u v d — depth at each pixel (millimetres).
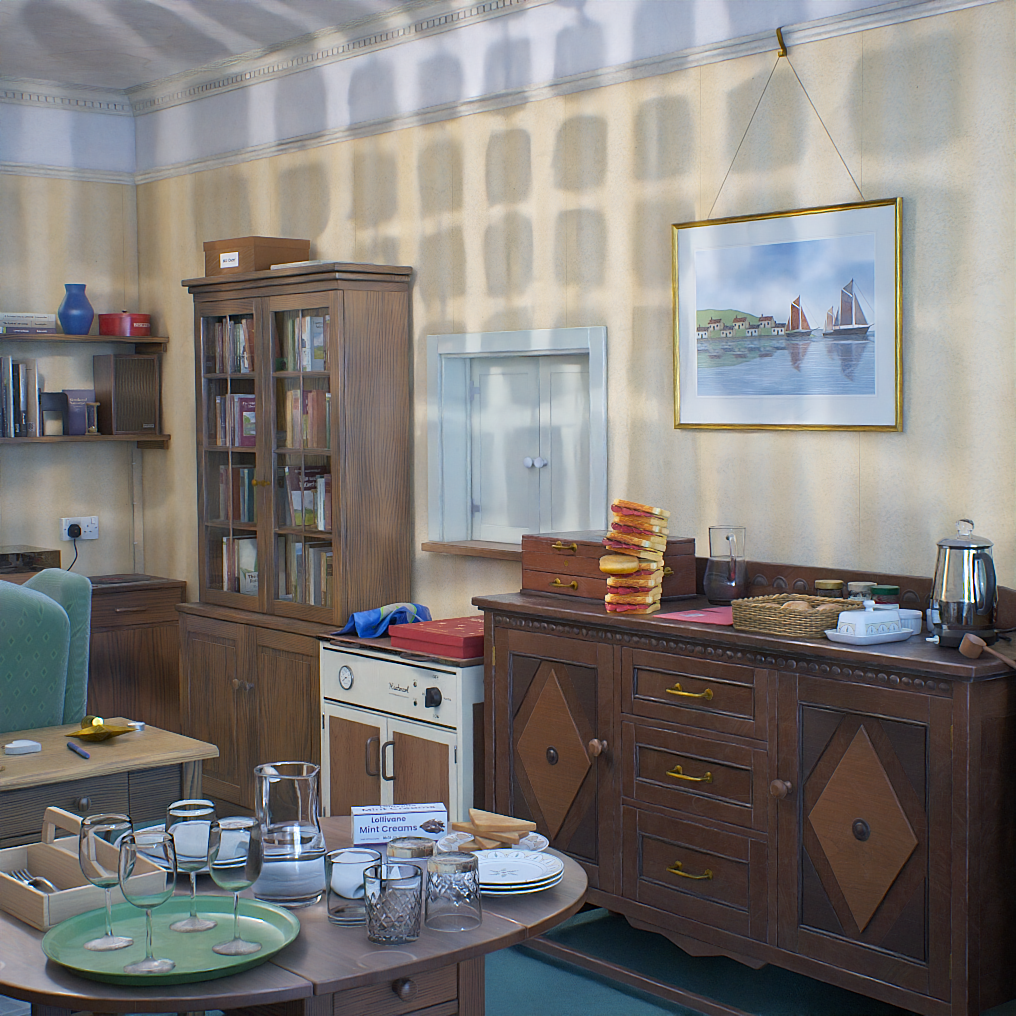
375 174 5628
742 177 4389
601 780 4159
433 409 5413
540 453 5199
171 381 6746
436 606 5471
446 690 4663
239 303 5760
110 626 6467
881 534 4095
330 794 5119
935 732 3395
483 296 5221
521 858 2585
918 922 3451
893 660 3434
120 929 2334
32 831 3358
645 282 4677
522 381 5255
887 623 3614
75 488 6790
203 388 5980
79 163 6747
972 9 3842
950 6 3874
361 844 2766
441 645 4689
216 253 5868
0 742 3633
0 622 3723
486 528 5417
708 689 3876
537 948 4375
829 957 3630
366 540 5410
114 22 5551
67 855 2486
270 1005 2266
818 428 4199
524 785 4398
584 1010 4059
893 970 3501
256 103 6174
